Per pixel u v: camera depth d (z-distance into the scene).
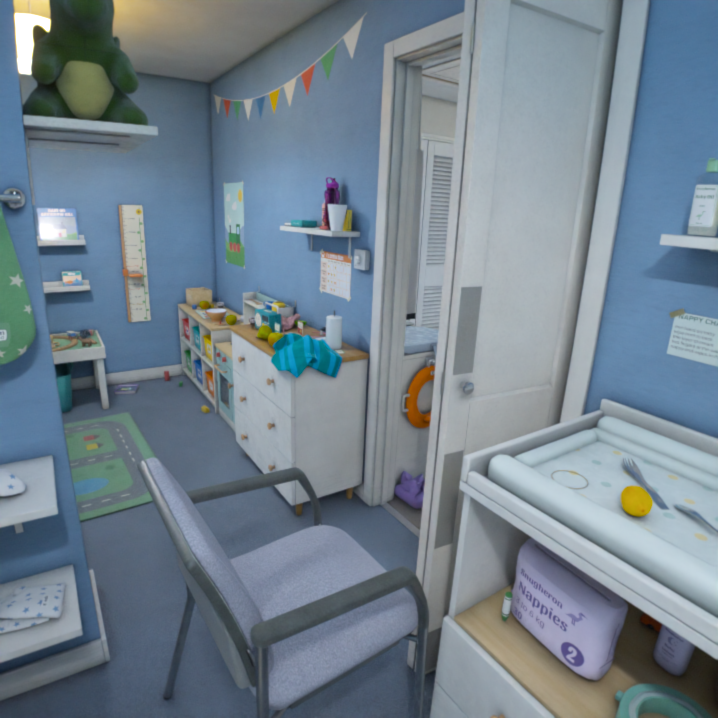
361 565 1.314
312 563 1.288
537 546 1.096
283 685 0.987
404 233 2.073
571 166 1.211
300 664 1.027
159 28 2.499
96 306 3.642
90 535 2.085
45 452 1.254
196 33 2.573
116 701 1.369
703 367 1.089
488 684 1.032
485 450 1.039
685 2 1.007
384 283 2.095
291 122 2.622
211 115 3.715
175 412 3.391
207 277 4.058
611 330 1.269
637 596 0.720
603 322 1.285
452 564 1.426
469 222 1.099
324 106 2.319
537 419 1.405
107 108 1.288
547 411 1.416
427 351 2.462
